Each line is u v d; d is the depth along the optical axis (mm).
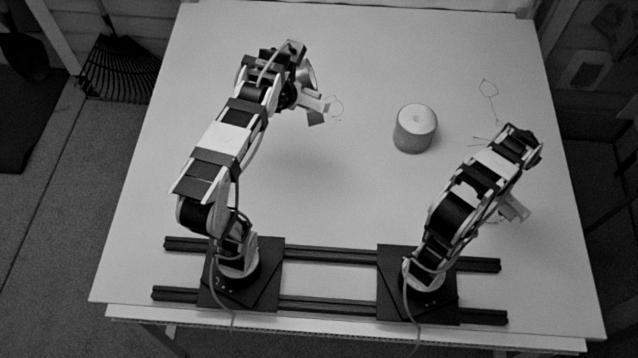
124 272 1171
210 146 774
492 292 1144
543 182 1298
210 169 746
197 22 1617
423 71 1502
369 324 1110
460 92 1459
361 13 1637
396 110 1424
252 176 1309
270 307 1090
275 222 1239
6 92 2527
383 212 1253
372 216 1247
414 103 1437
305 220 1242
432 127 1275
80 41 2164
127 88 2418
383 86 1471
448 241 797
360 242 1210
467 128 1390
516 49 1550
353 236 1218
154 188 1291
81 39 2154
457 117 1410
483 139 1370
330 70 1505
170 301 1127
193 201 756
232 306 1092
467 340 1091
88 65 2293
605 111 2200
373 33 1588
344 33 1588
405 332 1100
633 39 1618
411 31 1593
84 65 2221
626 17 1648
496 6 1620
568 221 1238
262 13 1638
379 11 1642
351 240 1213
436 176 1308
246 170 1319
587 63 1950
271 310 1087
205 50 1550
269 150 1352
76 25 2079
